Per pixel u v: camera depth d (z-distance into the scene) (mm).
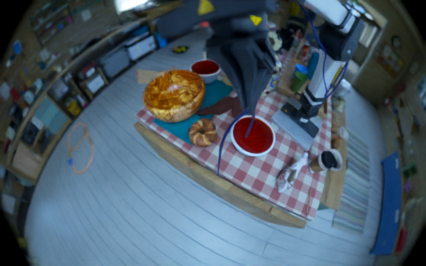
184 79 583
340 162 720
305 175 435
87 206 899
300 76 609
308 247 793
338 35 183
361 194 974
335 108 985
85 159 1162
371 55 1294
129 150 1261
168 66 2002
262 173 443
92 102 1634
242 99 200
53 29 587
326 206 671
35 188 754
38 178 860
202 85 493
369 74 1605
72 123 1424
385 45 855
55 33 629
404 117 855
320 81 316
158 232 895
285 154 478
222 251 840
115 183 1073
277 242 860
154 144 579
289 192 406
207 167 484
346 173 1132
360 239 679
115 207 955
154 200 1035
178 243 861
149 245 822
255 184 424
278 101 615
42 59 679
